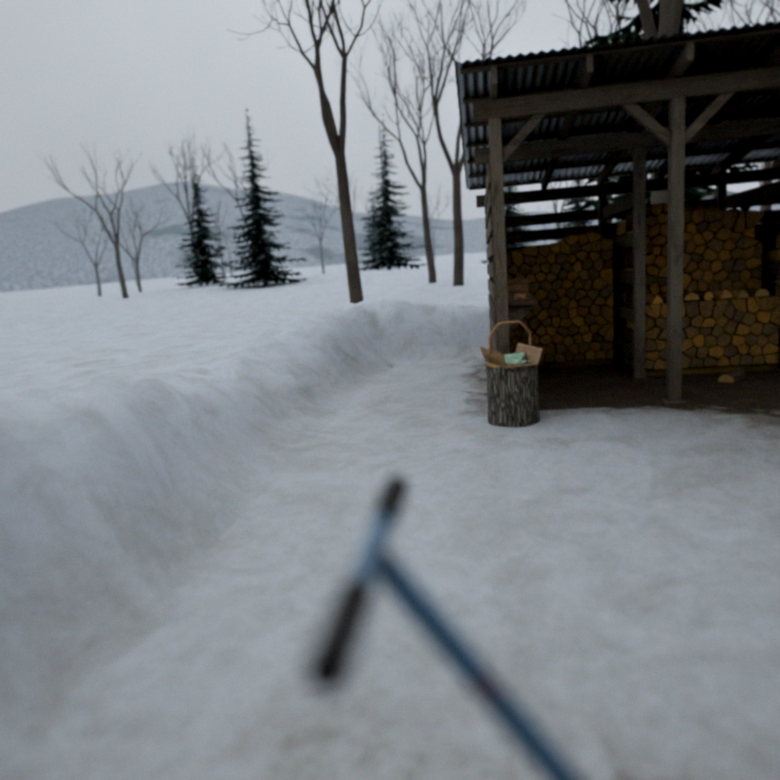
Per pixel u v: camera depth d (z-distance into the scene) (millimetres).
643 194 5825
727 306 5984
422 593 630
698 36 4334
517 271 7015
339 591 532
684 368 6173
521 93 5067
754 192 6476
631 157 7070
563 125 5721
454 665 630
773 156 7303
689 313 6046
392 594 625
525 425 4641
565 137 5816
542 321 7091
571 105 4748
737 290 6007
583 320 7022
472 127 5847
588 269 6903
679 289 4891
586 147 5820
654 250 6379
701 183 7348
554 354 7116
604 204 7539
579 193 7560
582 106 4738
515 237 7851
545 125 5888
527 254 6950
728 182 7305
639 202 5843
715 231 6240
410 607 623
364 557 593
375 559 598
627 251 6700
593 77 4923
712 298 6130
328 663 436
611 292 6927
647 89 4653
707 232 6286
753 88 4554
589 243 6842
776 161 7354
